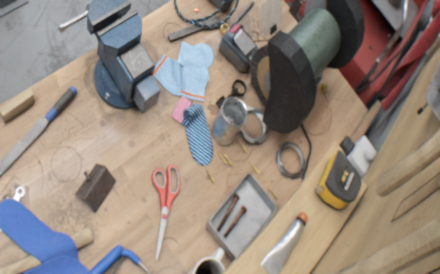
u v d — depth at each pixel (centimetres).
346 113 109.1
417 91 66.7
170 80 112.2
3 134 99.3
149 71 98.9
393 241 29.9
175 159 99.4
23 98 101.8
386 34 153.7
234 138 103.5
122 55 99.4
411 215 30.1
